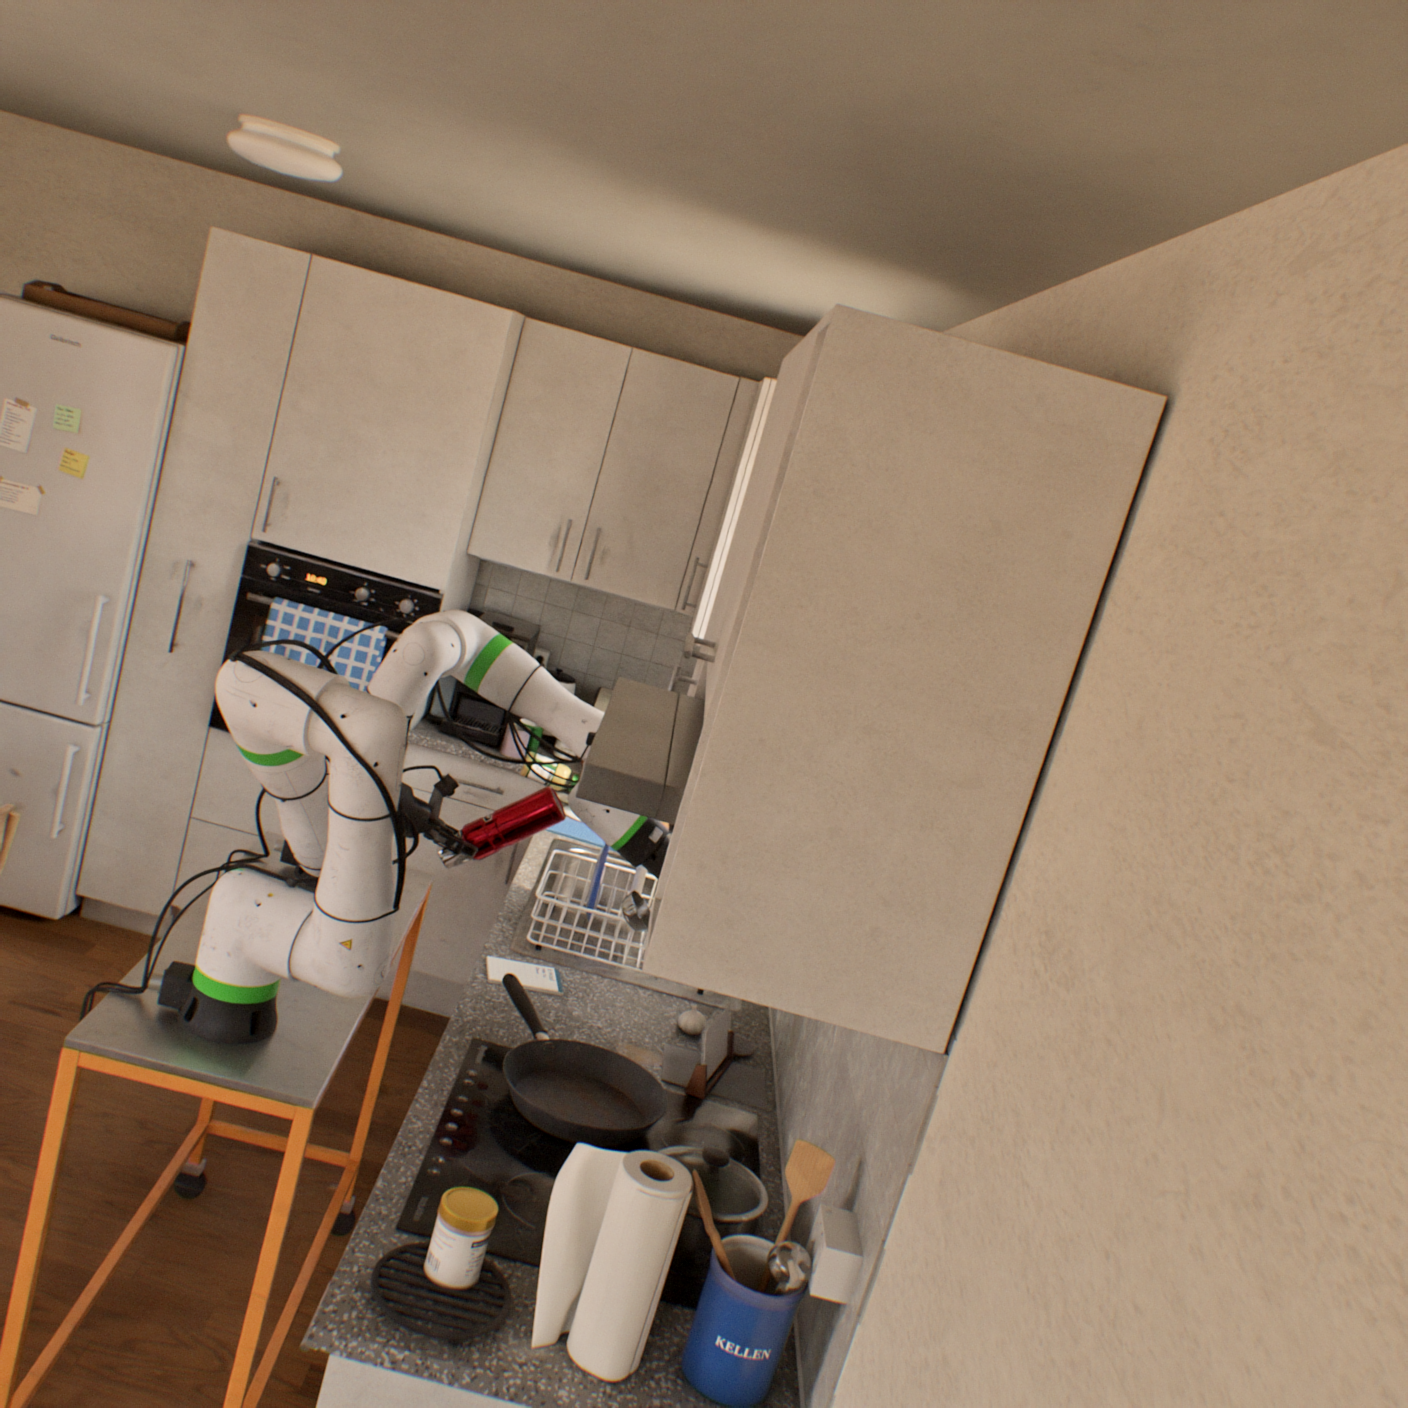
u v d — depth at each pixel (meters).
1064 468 1.444
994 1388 1.180
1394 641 0.872
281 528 4.181
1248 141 1.157
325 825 2.290
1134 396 1.428
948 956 1.549
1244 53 0.962
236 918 2.175
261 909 2.175
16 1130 3.356
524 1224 1.965
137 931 4.510
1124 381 1.635
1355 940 0.823
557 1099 2.320
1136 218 1.550
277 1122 3.686
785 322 4.229
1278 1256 0.811
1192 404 1.374
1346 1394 0.715
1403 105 0.976
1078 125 1.250
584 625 4.793
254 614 4.211
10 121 4.552
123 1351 2.772
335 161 2.928
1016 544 1.460
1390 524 0.918
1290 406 1.134
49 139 4.559
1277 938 0.915
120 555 4.122
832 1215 1.751
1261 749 1.014
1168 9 0.921
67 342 4.010
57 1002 3.966
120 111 3.497
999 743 1.501
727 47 1.318
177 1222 3.191
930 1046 1.570
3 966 4.077
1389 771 0.837
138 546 4.180
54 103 3.778
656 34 1.342
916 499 1.455
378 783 1.985
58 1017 3.891
